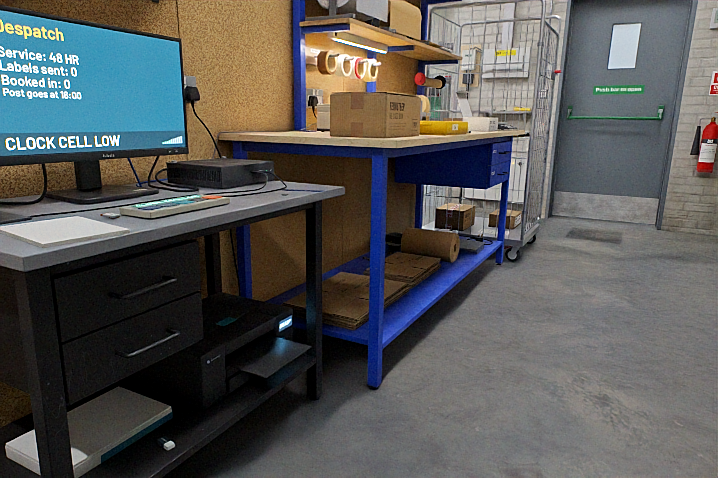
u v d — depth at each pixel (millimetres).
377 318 1792
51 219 1034
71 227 966
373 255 1750
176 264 1147
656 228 4741
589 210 5089
